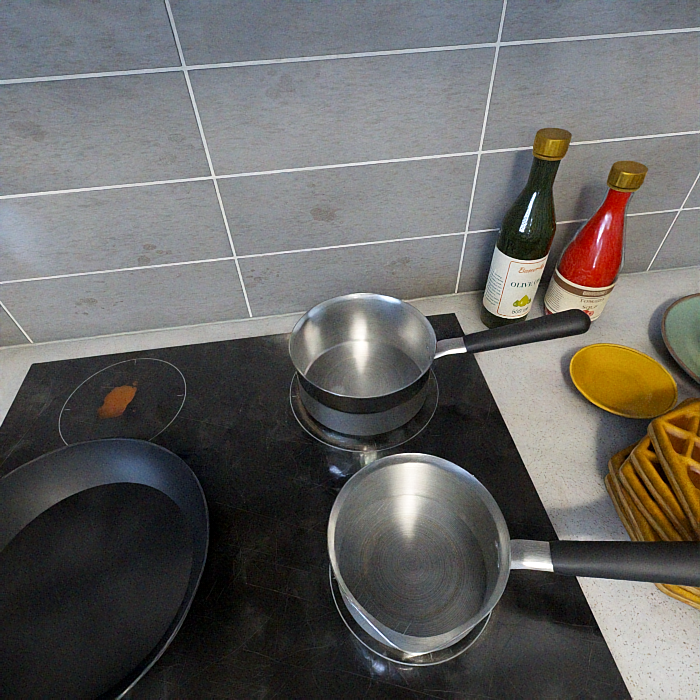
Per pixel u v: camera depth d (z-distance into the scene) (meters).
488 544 0.374
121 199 0.490
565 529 0.415
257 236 0.546
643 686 0.332
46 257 0.527
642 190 0.576
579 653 0.344
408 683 0.334
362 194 0.526
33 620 0.368
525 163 0.527
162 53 0.402
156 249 0.539
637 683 0.334
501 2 0.410
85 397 0.541
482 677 0.335
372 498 0.420
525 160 0.524
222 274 0.578
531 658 0.343
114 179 0.474
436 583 0.376
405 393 0.444
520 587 0.378
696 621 0.360
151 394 0.540
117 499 0.440
